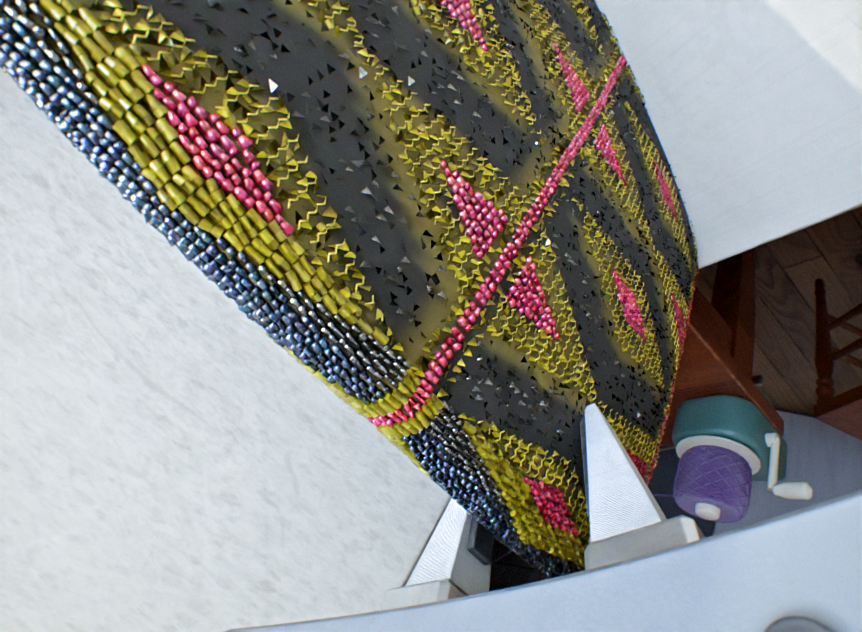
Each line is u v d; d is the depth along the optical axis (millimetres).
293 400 206
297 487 194
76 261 177
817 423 1322
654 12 133
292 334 65
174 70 52
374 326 68
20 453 148
